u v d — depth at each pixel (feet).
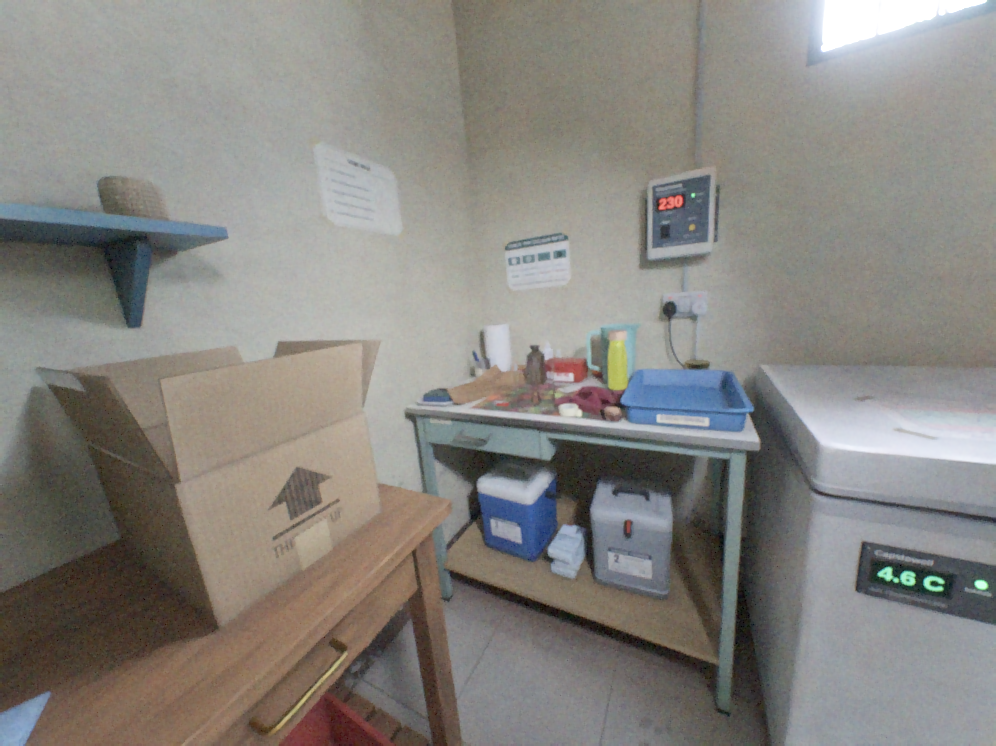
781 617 2.569
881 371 3.123
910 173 3.189
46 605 1.577
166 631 1.393
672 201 3.765
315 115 3.041
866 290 3.494
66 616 1.507
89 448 1.752
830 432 2.043
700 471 4.598
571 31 4.131
